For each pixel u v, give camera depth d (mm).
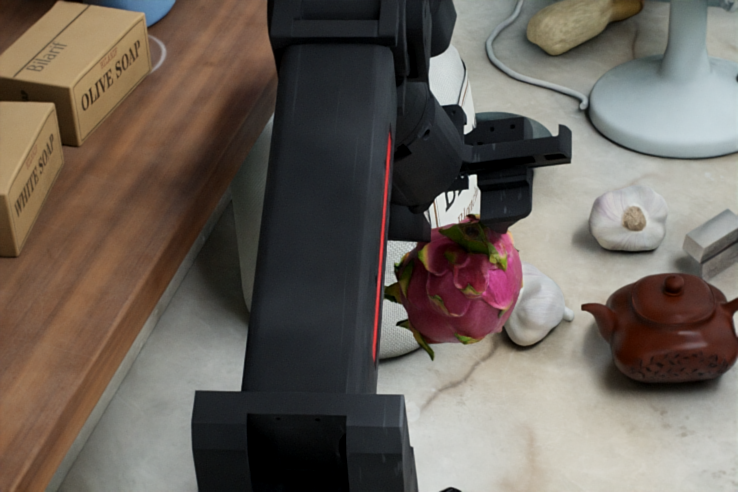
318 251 768
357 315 749
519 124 1009
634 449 1365
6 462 779
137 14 1030
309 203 782
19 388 821
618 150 1707
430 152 966
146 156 977
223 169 978
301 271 763
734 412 1394
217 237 1621
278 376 735
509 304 1087
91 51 997
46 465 795
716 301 1415
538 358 1460
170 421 1418
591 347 1468
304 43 833
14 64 990
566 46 1842
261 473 764
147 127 1002
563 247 1583
